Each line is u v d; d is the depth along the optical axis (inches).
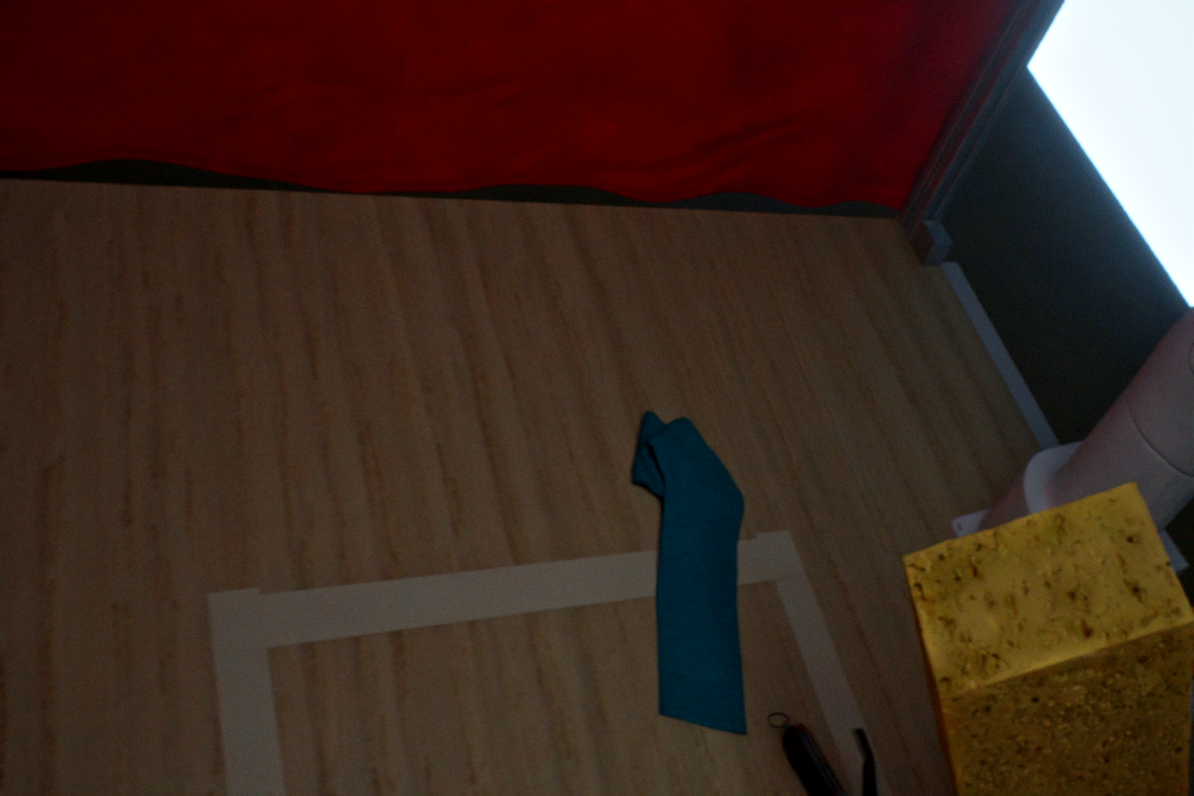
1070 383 94.67
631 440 34.42
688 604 31.47
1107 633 20.06
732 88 39.42
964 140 42.89
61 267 30.80
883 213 99.71
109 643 25.38
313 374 31.68
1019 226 106.55
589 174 40.44
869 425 38.63
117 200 32.84
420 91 34.82
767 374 38.32
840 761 30.35
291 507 28.99
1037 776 22.49
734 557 32.89
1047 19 39.98
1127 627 19.99
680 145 40.13
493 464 32.06
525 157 38.81
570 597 30.35
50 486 27.05
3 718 23.71
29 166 32.26
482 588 29.56
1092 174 117.80
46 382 28.62
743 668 31.00
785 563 33.70
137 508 27.50
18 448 27.32
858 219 45.66
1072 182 115.26
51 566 25.93
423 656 27.87
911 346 42.02
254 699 25.78
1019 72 41.31
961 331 43.67
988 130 42.92
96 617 25.62
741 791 28.78
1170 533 87.72
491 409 33.20
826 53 40.29
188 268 32.31
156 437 28.80
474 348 34.36
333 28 32.44
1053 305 100.70
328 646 27.16
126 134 33.34
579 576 30.85
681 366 37.08
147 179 72.18
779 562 33.64
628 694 29.27
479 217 37.84
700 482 33.51
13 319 29.34
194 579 26.96
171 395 29.68
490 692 27.94
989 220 105.29
